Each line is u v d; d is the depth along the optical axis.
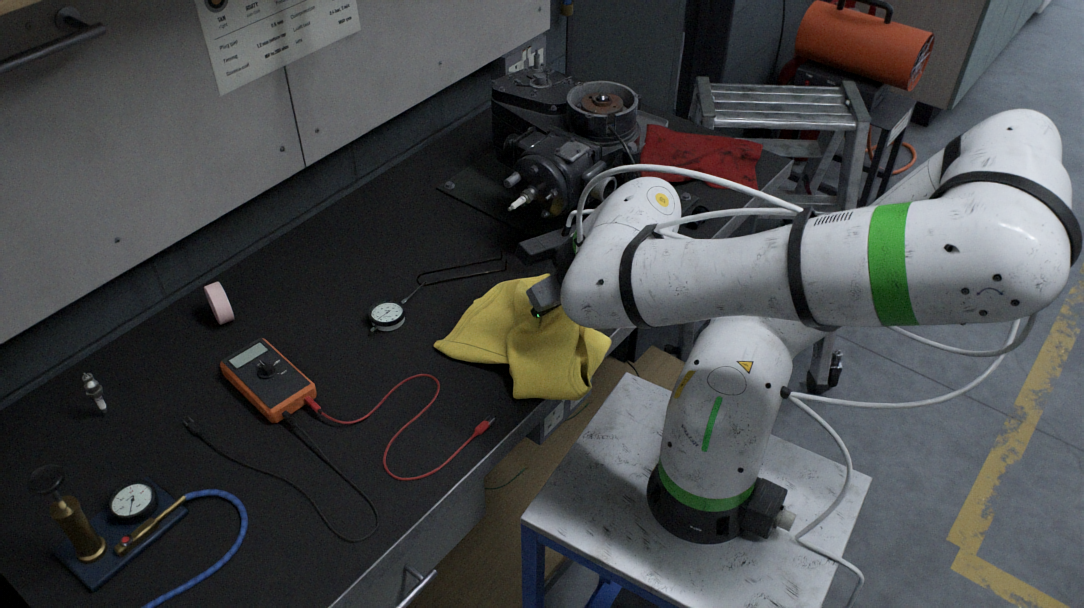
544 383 1.303
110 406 1.310
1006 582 2.061
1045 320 2.730
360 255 1.573
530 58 1.958
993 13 3.315
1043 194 0.779
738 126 2.196
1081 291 2.829
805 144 2.517
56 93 1.148
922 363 2.595
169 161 1.335
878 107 2.887
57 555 1.111
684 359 2.441
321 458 1.237
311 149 1.560
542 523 1.215
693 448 1.079
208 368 1.368
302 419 1.291
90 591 1.084
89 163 1.230
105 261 1.321
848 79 2.856
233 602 1.074
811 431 2.407
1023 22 4.038
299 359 1.382
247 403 1.314
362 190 1.722
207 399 1.320
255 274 1.535
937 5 3.294
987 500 2.234
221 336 1.421
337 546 1.132
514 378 1.302
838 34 2.761
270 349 1.350
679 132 1.867
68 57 1.140
